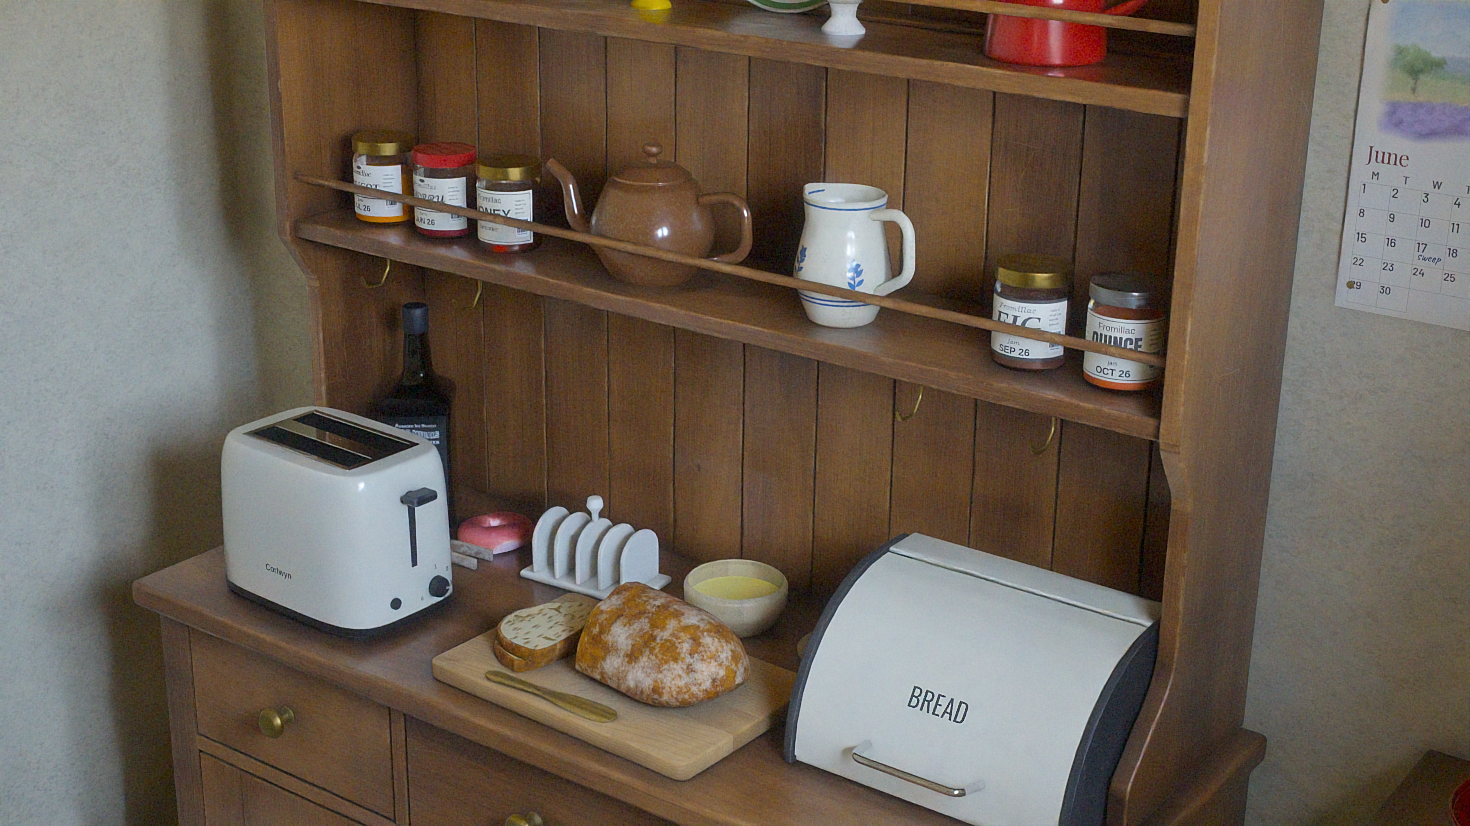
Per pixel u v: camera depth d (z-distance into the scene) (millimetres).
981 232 2031
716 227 2229
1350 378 1876
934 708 1850
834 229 1934
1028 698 1814
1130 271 1829
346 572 2141
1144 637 1826
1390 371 1852
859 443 2193
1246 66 1666
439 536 2209
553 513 2328
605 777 1925
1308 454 1921
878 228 1948
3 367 2483
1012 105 1972
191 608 2250
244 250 2753
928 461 2145
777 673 2071
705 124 2200
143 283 2628
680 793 1885
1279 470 1943
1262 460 1901
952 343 1933
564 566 2314
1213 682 1922
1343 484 1908
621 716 1981
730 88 2167
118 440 2649
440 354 2543
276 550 2194
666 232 2059
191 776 2383
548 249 2227
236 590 2264
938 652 1875
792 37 1877
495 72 2360
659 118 2235
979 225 2031
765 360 2239
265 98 2654
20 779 2638
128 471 2674
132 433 2666
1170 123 1880
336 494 2118
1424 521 1871
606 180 2307
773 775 1918
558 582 2300
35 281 2494
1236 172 1697
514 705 2022
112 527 2672
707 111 2193
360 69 2363
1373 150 1799
